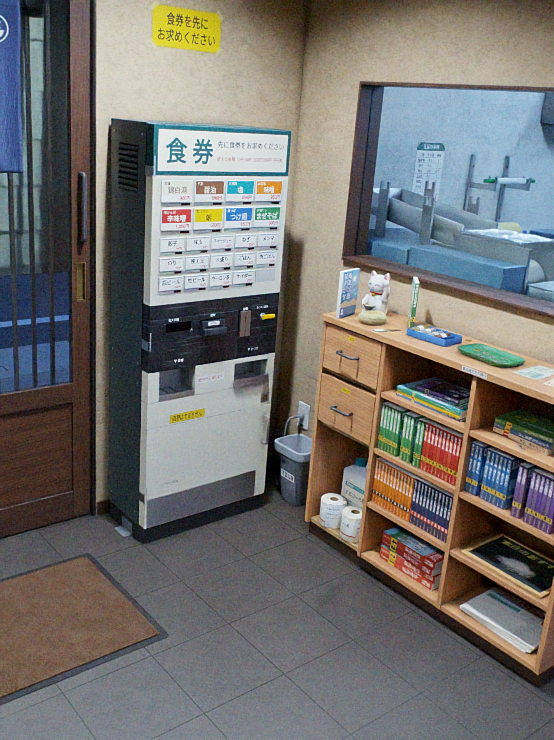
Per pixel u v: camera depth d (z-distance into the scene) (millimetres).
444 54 2735
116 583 2841
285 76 3257
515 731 2293
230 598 2810
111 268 2976
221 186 2827
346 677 2460
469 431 2521
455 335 2734
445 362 2542
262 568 3007
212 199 2819
